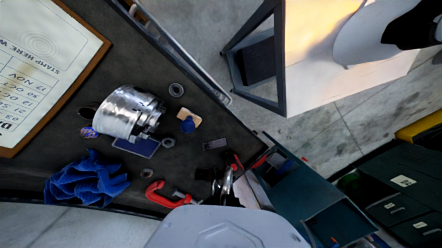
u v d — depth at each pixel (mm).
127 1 671
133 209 367
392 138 2100
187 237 64
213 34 1005
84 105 233
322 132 1778
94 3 184
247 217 81
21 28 182
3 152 242
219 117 298
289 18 322
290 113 457
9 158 251
